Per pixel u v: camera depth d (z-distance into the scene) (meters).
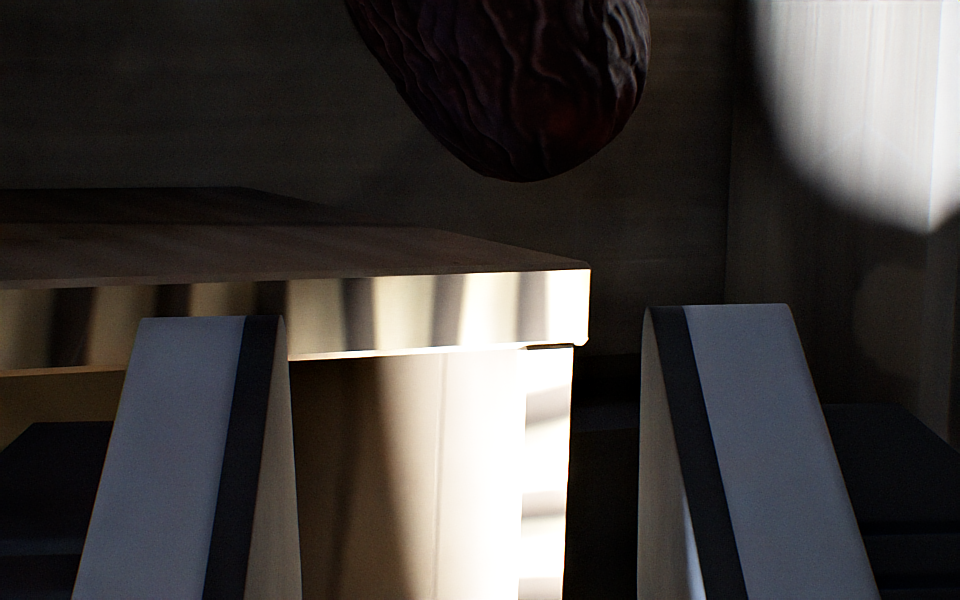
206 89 0.209
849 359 0.223
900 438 0.104
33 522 0.099
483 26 0.198
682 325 0.106
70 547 0.098
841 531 0.090
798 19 0.228
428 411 0.171
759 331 0.105
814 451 0.096
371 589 0.180
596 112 0.205
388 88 0.219
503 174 0.210
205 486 0.094
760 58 0.233
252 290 0.148
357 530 0.182
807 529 0.090
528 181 0.213
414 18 0.199
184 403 0.100
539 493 0.162
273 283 0.149
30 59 0.200
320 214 0.188
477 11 0.198
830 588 0.086
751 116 0.235
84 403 0.188
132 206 0.189
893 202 0.217
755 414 0.098
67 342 0.142
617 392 0.243
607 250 0.234
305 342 0.151
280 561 0.105
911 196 0.214
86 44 0.203
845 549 0.089
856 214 0.221
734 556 0.089
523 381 0.160
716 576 0.087
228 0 0.209
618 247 0.235
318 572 0.188
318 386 0.187
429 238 0.173
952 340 0.213
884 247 0.218
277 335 0.106
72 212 0.182
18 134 0.200
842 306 0.224
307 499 0.190
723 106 0.240
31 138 0.201
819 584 0.087
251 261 0.155
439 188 0.223
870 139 0.219
